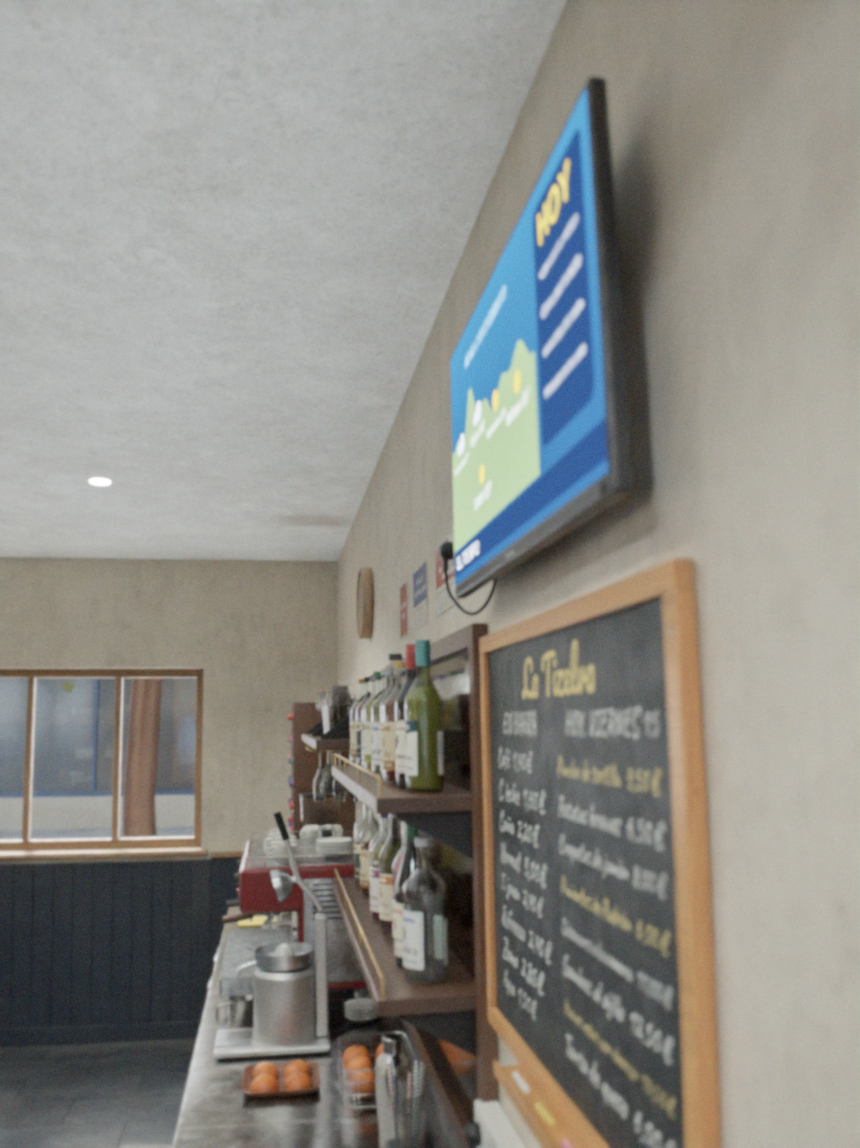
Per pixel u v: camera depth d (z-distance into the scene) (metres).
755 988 0.746
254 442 3.339
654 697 0.927
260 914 3.104
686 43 0.889
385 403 2.953
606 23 1.112
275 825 5.529
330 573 5.835
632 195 1.032
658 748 0.915
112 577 5.602
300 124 1.545
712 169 0.838
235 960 3.076
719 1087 0.800
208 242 1.929
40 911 5.213
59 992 5.159
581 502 0.984
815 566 0.675
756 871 0.750
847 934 0.625
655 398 0.969
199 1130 2.029
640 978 0.946
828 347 0.659
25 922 5.190
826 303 0.661
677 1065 0.852
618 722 1.023
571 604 1.162
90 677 5.614
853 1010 0.615
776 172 0.728
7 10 1.258
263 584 5.752
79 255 1.965
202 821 5.461
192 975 5.298
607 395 0.909
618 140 1.075
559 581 1.293
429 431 2.402
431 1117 2.096
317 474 3.790
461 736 1.898
